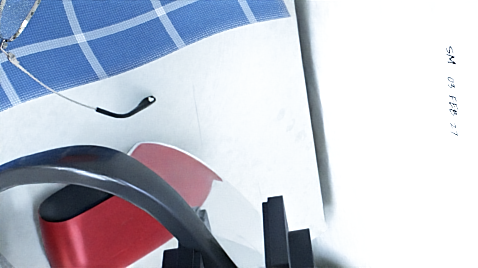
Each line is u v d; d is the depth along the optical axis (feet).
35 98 1.616
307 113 2.176
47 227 1.643
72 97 1.682
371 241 2.382
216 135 1.990
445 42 1.821
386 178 2.200
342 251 2.517
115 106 1.764
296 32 2.058
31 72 1.590
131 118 1.804
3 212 1.649
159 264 1.993
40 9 1.560
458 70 1.832
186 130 1.922
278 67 2.055
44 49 1.594
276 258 0.837
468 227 2.055
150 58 1.782
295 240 0.905
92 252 1.697
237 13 1.906
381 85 2.048
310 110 2.308
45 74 1.614
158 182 0.855
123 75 1.753
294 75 2.101
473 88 1.825
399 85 2.001
